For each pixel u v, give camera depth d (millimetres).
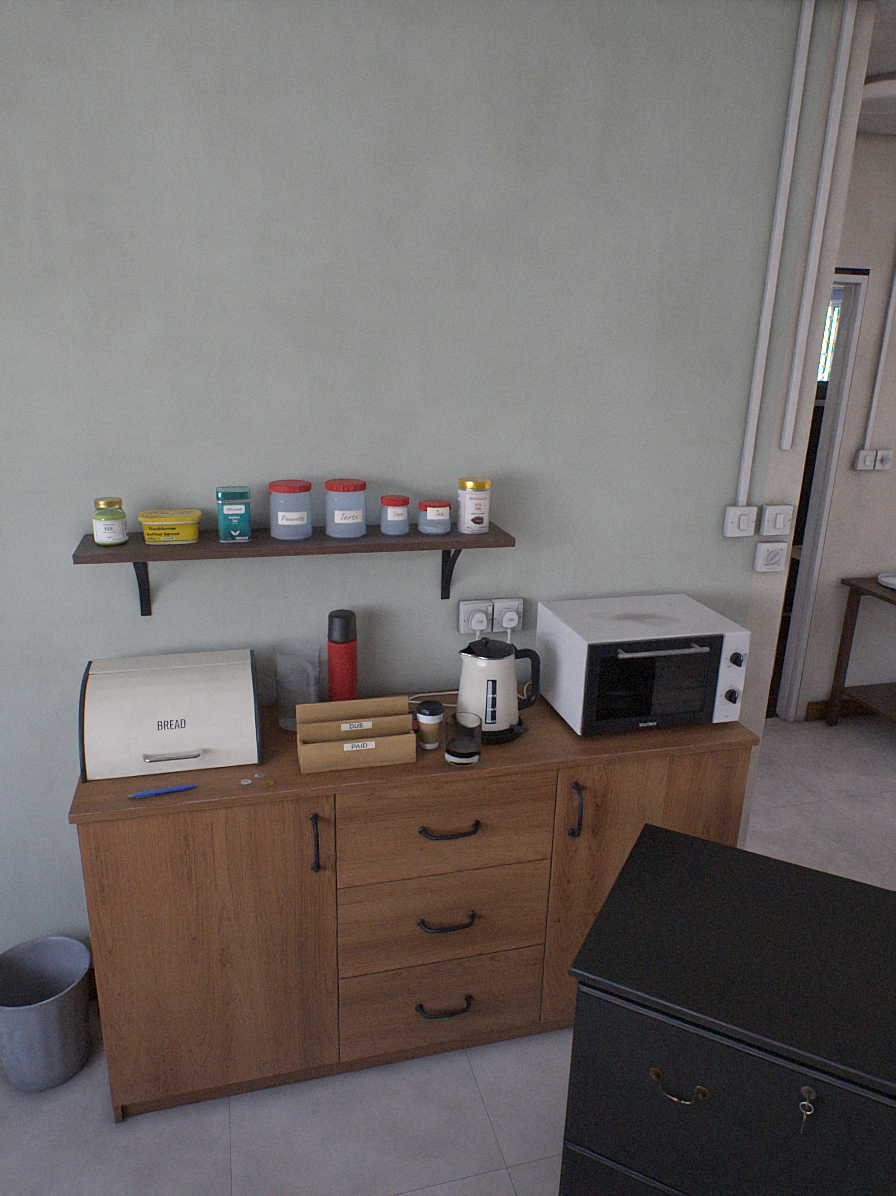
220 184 1821
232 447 1993
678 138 2051
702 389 2272
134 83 1725
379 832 1897
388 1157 1909
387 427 2077
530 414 2164
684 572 2432
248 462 2014
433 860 1959
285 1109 2019
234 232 1856
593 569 2350
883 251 3525
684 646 2028
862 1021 1334
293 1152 1914
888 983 1415
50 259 1779
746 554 2470
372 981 2018
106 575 2006
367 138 1870
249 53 1762
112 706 1832
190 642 2109
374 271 1958
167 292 1857
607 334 2154
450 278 2009
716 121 2063
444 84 1878
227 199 1833
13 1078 2040
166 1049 1922
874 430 3783
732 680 2100
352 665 2123
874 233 3489
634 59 1969
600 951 1470
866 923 1561
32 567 1956
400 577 2205
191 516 1891
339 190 1887
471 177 1952
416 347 2037
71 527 1952
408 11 1816
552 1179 1870
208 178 1812
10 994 2127
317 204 1884
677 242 2130
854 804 3436
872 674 4219
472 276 2021
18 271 1771
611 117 1995
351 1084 2091
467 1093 2076
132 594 2035
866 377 3688
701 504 2379
